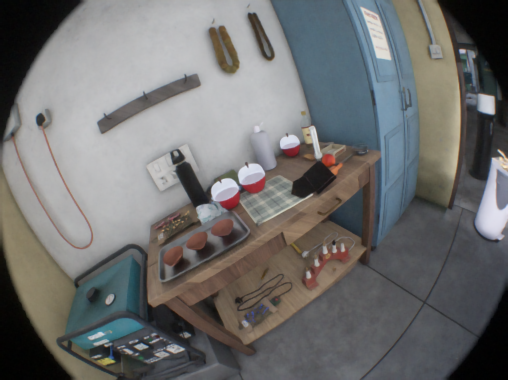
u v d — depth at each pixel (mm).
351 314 835
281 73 888
